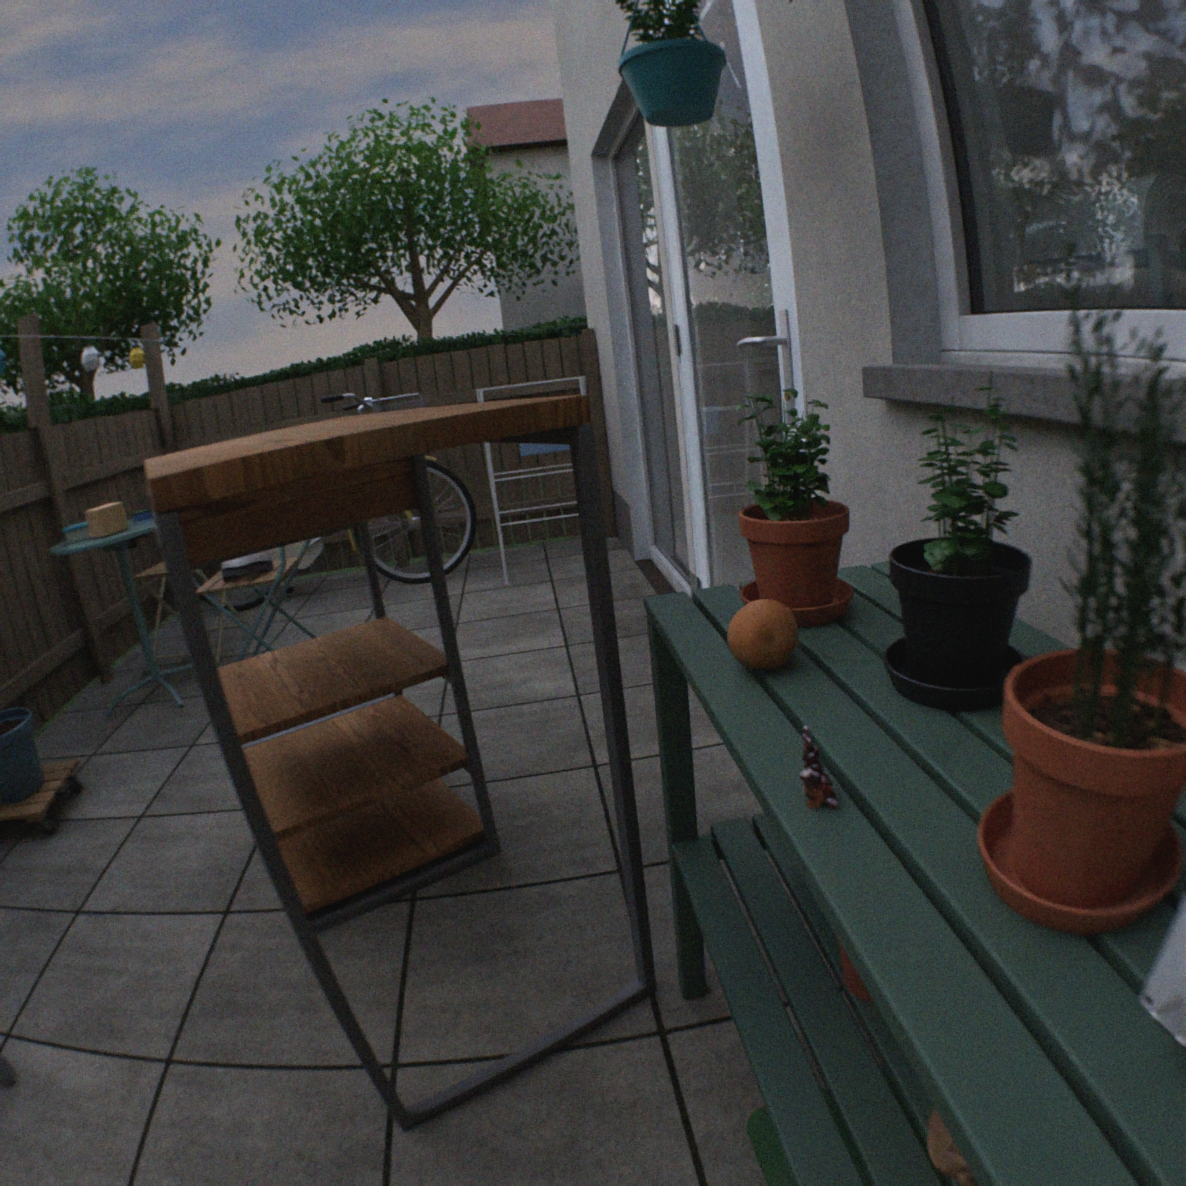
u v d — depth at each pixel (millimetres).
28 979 1081
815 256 1104
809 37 895
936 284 913
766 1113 842
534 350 4020
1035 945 310
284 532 1187
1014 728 327
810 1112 551
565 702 2284
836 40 825
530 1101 930
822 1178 477
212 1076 938
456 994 1161
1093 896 312
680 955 1075
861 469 1100
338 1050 1027
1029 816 332
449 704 2350
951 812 434
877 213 877
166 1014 1066
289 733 1674
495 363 4008
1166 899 316
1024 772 331
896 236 885
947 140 801
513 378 4050
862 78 807
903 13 752
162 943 1263
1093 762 279
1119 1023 244
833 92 888
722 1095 911
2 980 1056
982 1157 204
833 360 1125
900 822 435
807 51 918
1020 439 695
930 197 861
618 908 1359
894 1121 519
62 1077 851
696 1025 1054
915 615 569
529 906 1387
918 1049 269
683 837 999
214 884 1475
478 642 2879
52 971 1123
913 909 358
